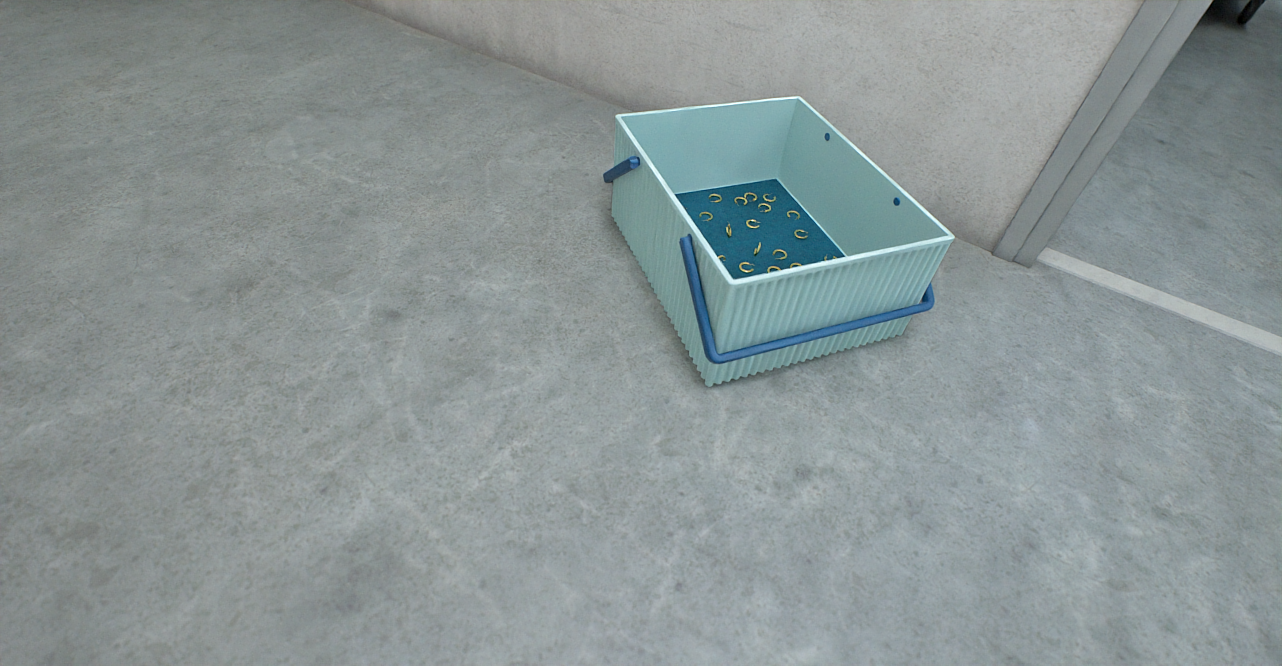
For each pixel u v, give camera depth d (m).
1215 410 0.978
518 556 0.719
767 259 1.087
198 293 0.959
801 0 1.136
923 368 0.985
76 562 0.669
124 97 1.337
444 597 0.680
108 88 1.358
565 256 1.096
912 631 0.699
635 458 0.825
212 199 1.121
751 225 1.153
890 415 0.913
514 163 1.287
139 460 0.758
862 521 0.789
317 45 1.593
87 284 0.951
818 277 0.831
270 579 0.676
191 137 1.253
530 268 1.066
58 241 1.011
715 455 0.839
